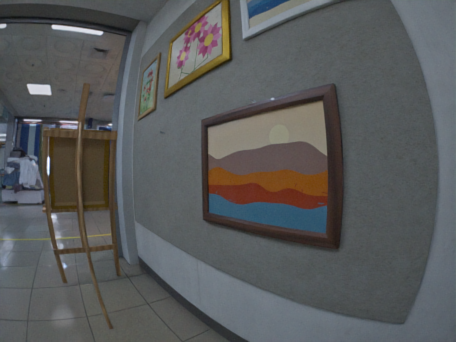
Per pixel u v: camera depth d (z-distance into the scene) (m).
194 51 0.964
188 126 0.991
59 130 0.958
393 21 0.308
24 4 0.724
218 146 0.808
